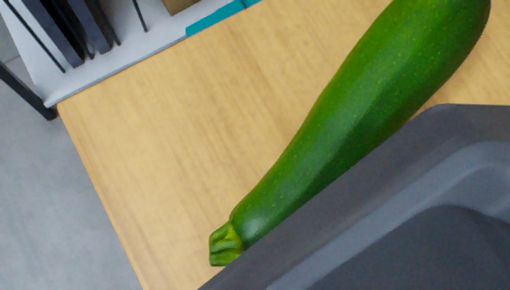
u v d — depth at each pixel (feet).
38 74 3.891
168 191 0.871
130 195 0.873
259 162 0.872
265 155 0.874
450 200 0.165
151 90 0.909
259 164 0.871
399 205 0.173
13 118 4.116
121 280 3.813
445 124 0.193
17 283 3.851
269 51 0.911
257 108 0.891
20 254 3.893
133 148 0.889
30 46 3.941
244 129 0.885
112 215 0.868
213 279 0.288
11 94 4.158
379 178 0.202
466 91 0.877
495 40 0.892
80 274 3.838
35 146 4.059
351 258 0.182
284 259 0.215
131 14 3.948
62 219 3.930
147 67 0.918
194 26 3.360
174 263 0.846
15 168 4.031
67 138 4.057
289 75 0.900
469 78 0.881
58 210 3.945
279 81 0.899
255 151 0.876
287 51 0.909
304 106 0.887
